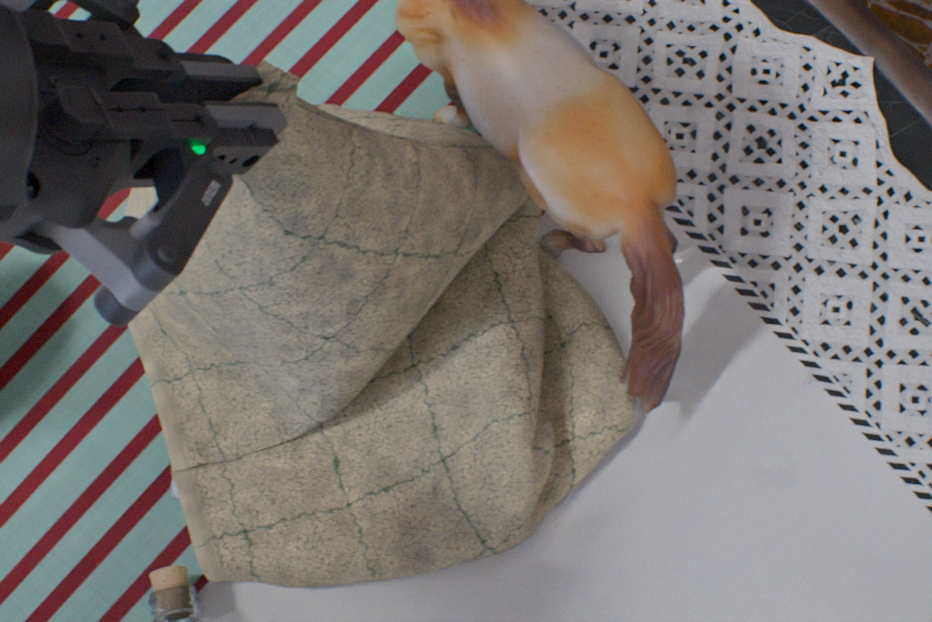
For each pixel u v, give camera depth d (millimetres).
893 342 763
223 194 514
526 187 691
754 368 760
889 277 774
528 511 710
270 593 730
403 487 722
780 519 740
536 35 672
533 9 683
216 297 668
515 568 734
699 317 767
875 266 775
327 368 694
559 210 667
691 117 796
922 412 755
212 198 509
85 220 470
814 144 791
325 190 609
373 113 761
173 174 521
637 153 660
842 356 762
